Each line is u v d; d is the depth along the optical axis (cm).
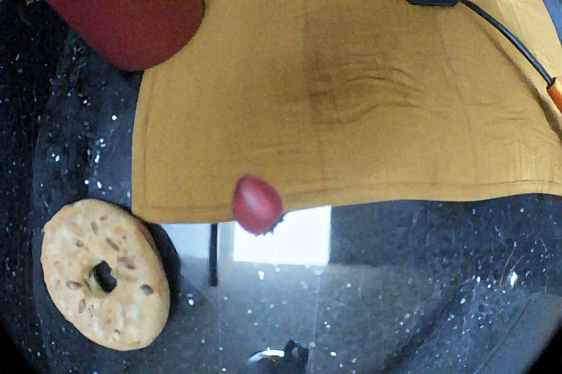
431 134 15.9
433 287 14.4
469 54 17.1
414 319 14.1
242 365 13.6
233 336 13.9
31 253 14.3
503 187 15.4
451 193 15.3
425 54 16.9
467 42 17.3
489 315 13.9
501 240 14.8
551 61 17.6
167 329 13.9
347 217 15.2
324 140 15.8
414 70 16.7
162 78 16.4
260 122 15.9
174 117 15.9
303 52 16.7
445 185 15.4
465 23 17.6
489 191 15.3
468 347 13.5
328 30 17.0
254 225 12.8
